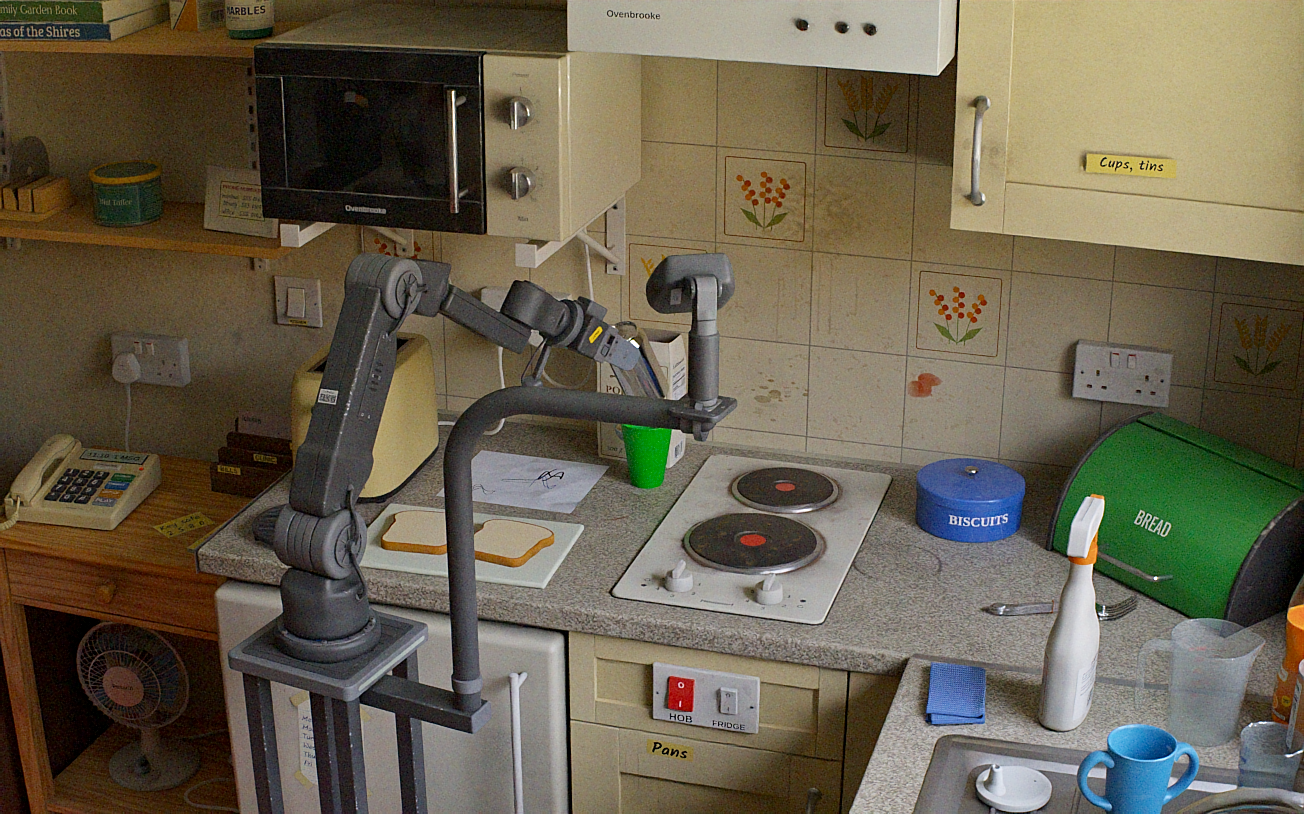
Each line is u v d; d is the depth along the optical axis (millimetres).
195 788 3331
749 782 2579
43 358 3407
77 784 3330
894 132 2798
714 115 2869
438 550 2662
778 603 2542
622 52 2411
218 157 3149
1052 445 2903
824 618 2508
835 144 2831
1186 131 2371
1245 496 2503
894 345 2919
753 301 2960
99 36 2900
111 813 3247
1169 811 2081
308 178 2678
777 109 2837
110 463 3197
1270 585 2480
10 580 3097
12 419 3481
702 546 2686
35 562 3065
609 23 2401
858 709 2489
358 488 2337
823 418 2997
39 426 3467
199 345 3294
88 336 3359
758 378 3004
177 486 3243
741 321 2978
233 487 3207
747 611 2521
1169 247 2425
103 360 3368
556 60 2501
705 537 2713
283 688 2716
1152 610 2531
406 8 2878
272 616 2674
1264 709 2279
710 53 2378
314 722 2526
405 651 2377
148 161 3122
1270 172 2357
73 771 3371
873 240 2868
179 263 3246
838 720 2503
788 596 2561
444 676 2623
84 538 3043
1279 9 2278
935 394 2928
